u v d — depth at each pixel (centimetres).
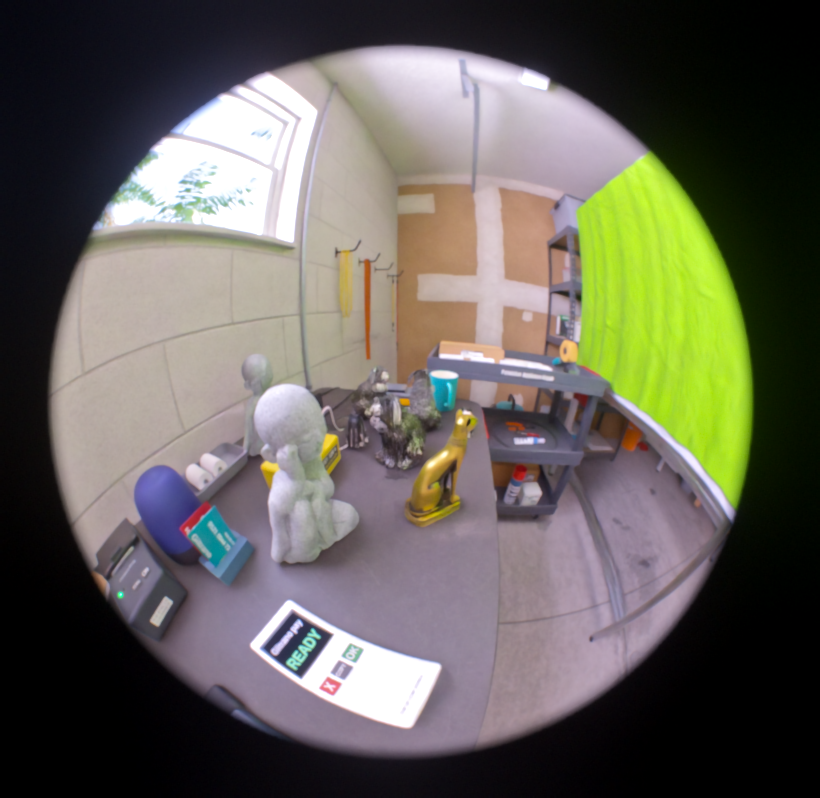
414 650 11.4
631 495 91.5
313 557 20.8
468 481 35.7
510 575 71.8
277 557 18.5
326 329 87.1
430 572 20.6
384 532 26.4
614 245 48.0
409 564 21.7
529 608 53.1
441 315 178.1
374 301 133.8
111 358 12.2
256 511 26.8
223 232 28.5
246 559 18.5
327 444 36.5
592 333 86.1
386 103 38.0
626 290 49.4
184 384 31.3
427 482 26.2
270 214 49.1
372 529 26.8
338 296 91.5
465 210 135.3
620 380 62.2
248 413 36.9
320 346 84.8
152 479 12.8
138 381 19.4
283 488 17.8
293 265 59.0
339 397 71.7
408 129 64.9
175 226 15.8
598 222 52.2
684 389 24.3
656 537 49.4
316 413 19.2
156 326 21.7
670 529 45.3
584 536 79.0
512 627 47.0
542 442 90.8
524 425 107.9
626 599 30.7
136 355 18.1
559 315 138.0
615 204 32.7
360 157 70.8
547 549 79.9
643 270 35.1
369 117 50.7
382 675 7.8
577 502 104.2
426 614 15.5
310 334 77.0
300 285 65.3
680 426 25.5
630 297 47.9
